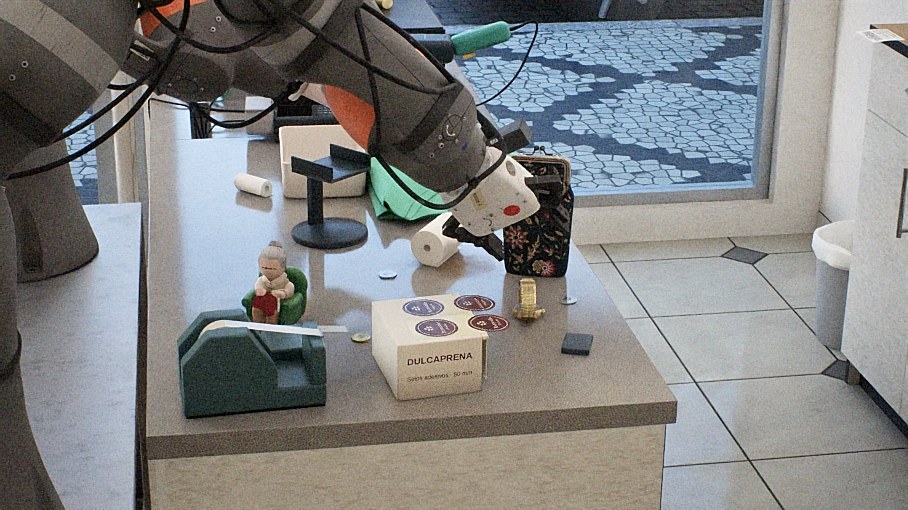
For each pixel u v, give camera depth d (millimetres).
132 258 2455
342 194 2494
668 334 4273
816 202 4949
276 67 1761
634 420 1870
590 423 1861
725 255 4801
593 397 1875
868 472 3594
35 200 2360
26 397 2020
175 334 2025
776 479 3563
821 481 3556
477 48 2838
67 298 2311
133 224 2590
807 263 4748
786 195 4923
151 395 1868
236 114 2903
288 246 2307
